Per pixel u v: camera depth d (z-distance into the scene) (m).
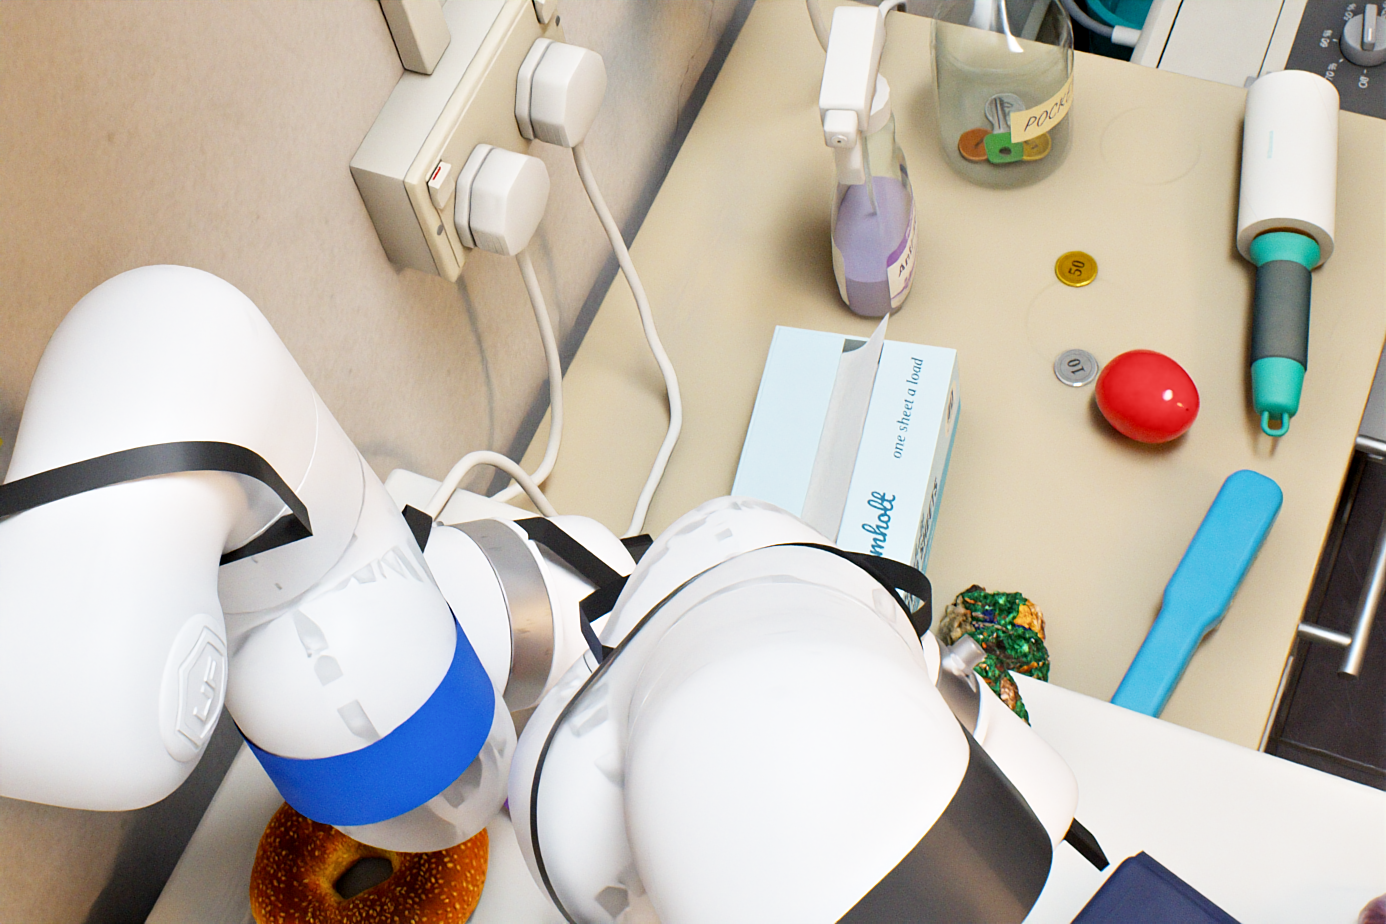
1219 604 1.126
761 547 0.623
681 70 1.435
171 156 0.935
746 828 0.458
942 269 1.326
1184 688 1.141
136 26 0.889
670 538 0.707
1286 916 0.881
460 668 0.748
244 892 0.997
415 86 1.091
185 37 0.922
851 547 1.166
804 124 1.413
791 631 0.496
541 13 1.122
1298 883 0.888
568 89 1.111
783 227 1.371
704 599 0.580
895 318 1.314
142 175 0.919
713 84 1.449
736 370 1.319
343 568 0.732
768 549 0.617
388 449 1.191
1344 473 1.189
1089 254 1.305
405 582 0.741
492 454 1.124
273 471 0.655
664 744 0.478
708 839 0.462
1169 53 1.711
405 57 1.087
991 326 1.295
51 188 0.866
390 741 0.732
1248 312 1.259
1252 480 1.161
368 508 0.741
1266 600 1.157
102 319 0.656
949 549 1.219
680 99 1.446
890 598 0.608
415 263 1.123
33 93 0.840
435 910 0.942
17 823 0.956
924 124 1.390
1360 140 1.307
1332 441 1.200
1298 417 1.214
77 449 0.628
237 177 0.986
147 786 0.612
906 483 1.180
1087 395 1.254
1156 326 1.268
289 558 0.705
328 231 1.072
